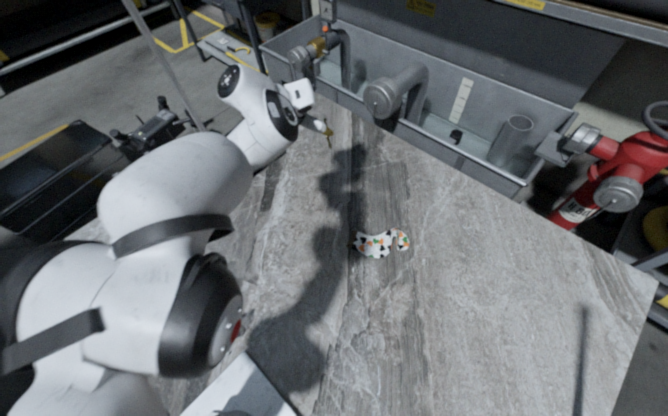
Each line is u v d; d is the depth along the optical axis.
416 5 1.680
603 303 0.832
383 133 1.262
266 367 0.787
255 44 2.141
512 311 0.833
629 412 1.284
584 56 1.309
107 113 2.663
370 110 1.431
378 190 1.094
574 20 1.095
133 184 0.251
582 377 0.738
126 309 0.238
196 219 0.273
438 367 0.766
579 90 1.405
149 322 0.237
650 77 1.260
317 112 1.362
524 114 1.644
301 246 0.982
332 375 0.768
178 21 3.617
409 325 0.827
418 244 0.964
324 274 0.923
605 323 0.803
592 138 1.167
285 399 0.744
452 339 0.801
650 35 0.987
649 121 0.987
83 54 3.284
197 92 2.771
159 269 0.258
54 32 2.945
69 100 2.807
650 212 1.434
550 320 0.815
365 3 1.902
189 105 1.066
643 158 1.061
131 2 0.781
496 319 0.824
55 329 0.231
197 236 0.289
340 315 0.851
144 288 0.246
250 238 1.009
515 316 0.825
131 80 2.943
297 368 0.782
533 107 1.586
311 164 1.184
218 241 1.009
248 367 0.774
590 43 1.267
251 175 0.383
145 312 0.239
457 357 0.776
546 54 1.403
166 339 0.235
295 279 0.919
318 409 0.729
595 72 1.319
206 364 0.253
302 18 2.502
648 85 1.280
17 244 1.932
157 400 0.303
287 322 0.848
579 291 0.854
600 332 0.792
